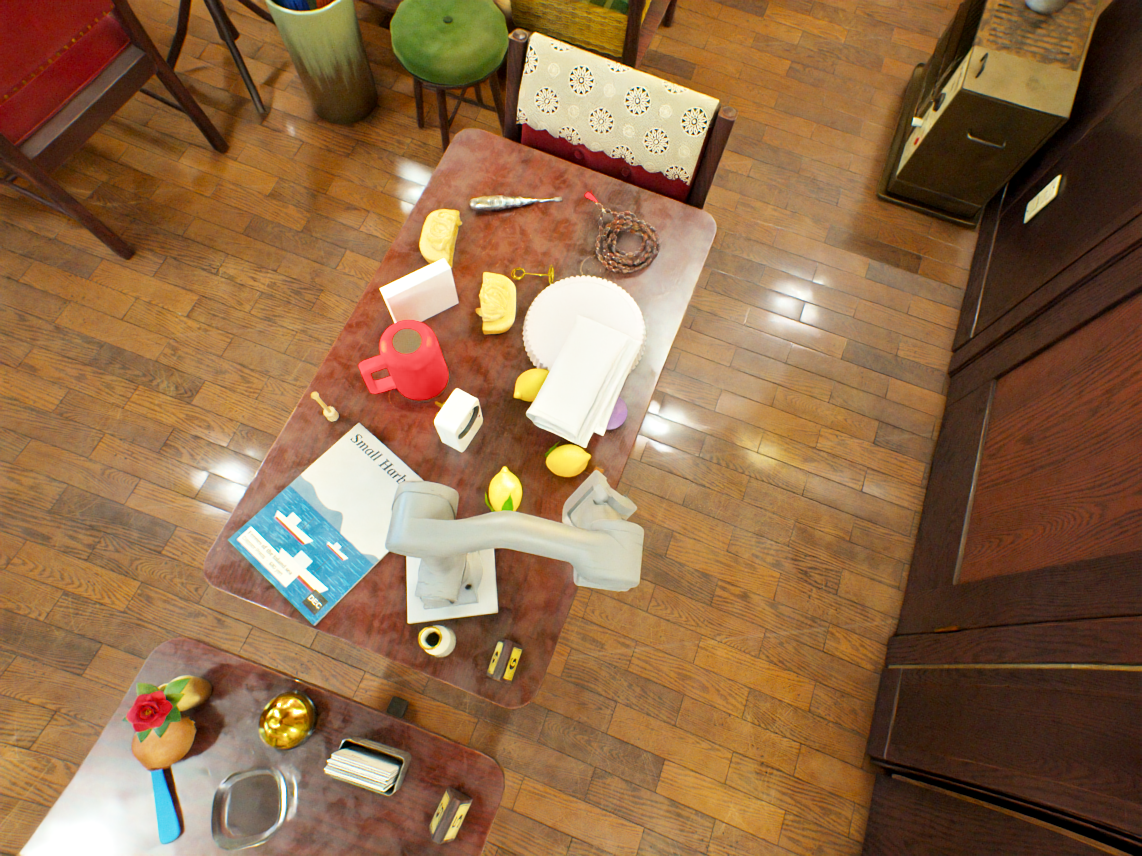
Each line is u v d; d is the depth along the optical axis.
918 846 1.470
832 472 1.985
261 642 1.744
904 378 2.099
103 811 1.062
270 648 1.741
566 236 1.448
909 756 1.555
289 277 2.090
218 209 2.153
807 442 2.011
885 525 1.941
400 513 0.736
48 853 1.046
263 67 2.346
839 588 1.875
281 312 2.050
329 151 2.251
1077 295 1.612
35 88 1.783
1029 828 1.208
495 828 1.639
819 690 1.785
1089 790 1.087
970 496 1.731
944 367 2.120
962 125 2.002
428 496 0.739
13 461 1.861
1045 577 1.346
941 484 1.897
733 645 1.808
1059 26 1.996
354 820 1.072
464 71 1.858
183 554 1.804
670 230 1.468
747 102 2.424
